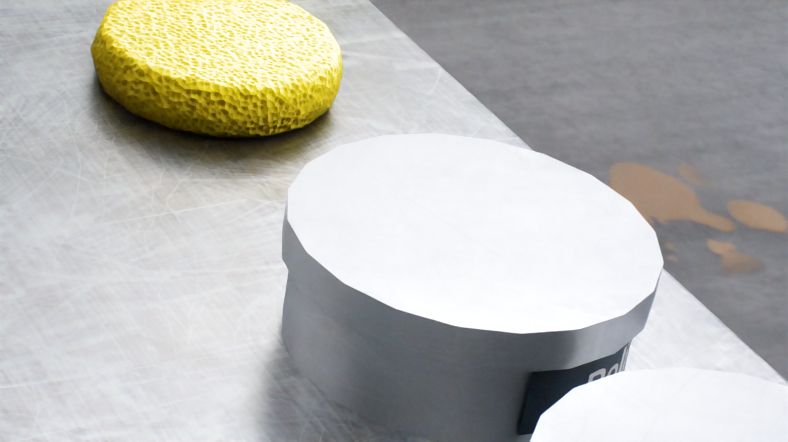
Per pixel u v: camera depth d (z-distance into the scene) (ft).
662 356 2.249
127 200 2.359
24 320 2.126
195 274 2.249
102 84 2.555
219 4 2.667
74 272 2.216
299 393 2.089
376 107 2.647
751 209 8.863
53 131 2.469
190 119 2.492
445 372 2.016
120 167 2.420
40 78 2.578
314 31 2.641
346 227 2.099
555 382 2.044
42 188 2.354
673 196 8.857
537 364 2.007
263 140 2.528
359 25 2.848
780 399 1.950
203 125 2.497
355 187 2.171
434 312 1.988
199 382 2.080
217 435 2.010
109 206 2.342
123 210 2.339
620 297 2.063
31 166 2.392
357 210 2.131
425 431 2.054
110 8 2.613
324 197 2.143
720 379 1.963
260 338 2.163
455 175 2.226
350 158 2.223
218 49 2.557
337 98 2.652
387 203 2.152
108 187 2.378
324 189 2.158
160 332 2.144
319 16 2.853
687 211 8.762
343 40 2.800
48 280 2.196
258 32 2.614
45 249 2.246
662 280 2.387
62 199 2.340
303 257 2.056
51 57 2.630
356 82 2.699
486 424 2.048
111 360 2.089
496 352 1.989
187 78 2.481
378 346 2.030
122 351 2.105
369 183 2.183
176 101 2.483
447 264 2.067
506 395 2.033
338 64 2.606
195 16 2.626
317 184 2.164
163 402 2.042
